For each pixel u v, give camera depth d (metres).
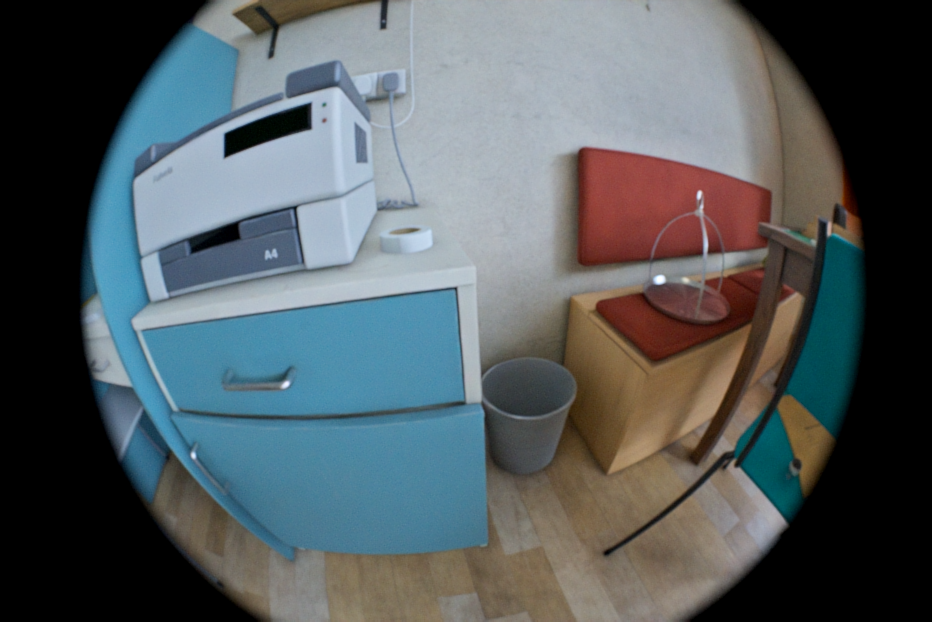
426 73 0.640
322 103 0.248
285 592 0.331
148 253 0.235
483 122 0.722
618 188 0.798
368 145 0.530
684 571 0.346
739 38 0.646
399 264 0.324
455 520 0.462
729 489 0.534
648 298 0.765
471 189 0.784
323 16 0.487
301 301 0.280
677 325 0.657
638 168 0.786
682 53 0.696
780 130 0.924
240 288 0.291
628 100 0.758
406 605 0.400
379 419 0.345
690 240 0.931
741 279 0.892
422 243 0.365
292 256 0.301
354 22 0.525
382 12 0.527
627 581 0.398
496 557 0.557
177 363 0.262
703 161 0.892
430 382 0.348
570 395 0.800
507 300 0.924
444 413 0.356
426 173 0.745
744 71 0.743
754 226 1.009
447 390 0.357
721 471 0.617
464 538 0.509
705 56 0.704
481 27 0.605
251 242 0.282
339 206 0.297
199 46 0.244
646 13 0.613
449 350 0.337
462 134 0.724
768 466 0.232
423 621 0.355
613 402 0.744
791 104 0.698
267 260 0.294
